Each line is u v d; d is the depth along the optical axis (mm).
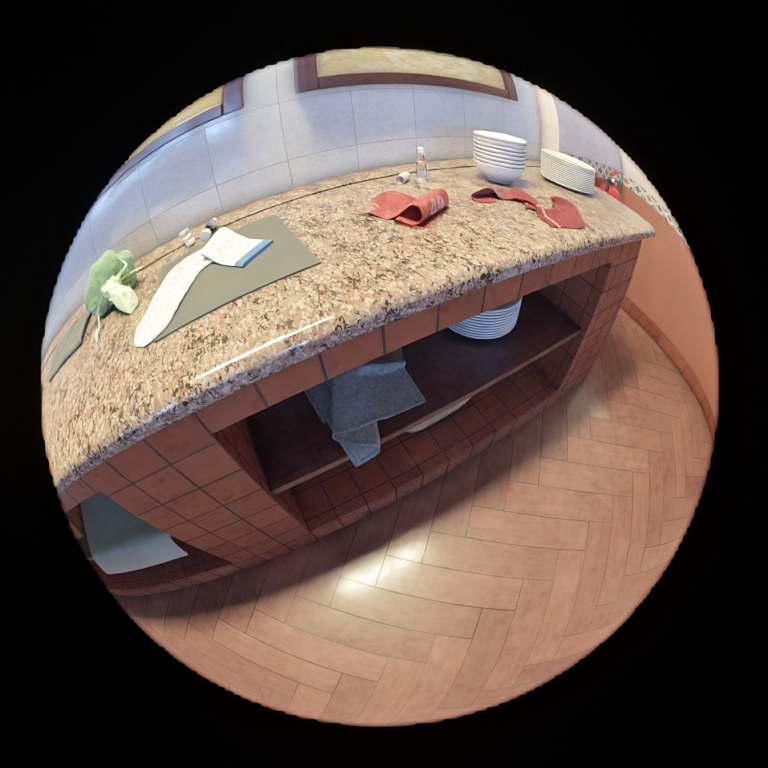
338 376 900
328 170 772
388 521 1114
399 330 536
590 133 809
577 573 889
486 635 811
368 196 657
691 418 1171
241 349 378
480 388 886
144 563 643
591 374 1435
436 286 437
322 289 437
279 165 695
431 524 1095
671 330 1370
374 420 821
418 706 623
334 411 839
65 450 295
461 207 596
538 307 1073
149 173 489
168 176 539
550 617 802
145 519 539
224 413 470
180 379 357
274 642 828
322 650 817
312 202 665
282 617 897
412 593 945
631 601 689
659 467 1067
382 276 445
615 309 1023
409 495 1169
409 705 632
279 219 611
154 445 432
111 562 581
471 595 917
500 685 636
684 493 922
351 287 434
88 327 490
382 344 540
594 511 1028
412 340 569
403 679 729
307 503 1052
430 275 440
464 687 669
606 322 1054
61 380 398
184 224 674
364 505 1039
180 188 590
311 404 885
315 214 613
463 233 519
